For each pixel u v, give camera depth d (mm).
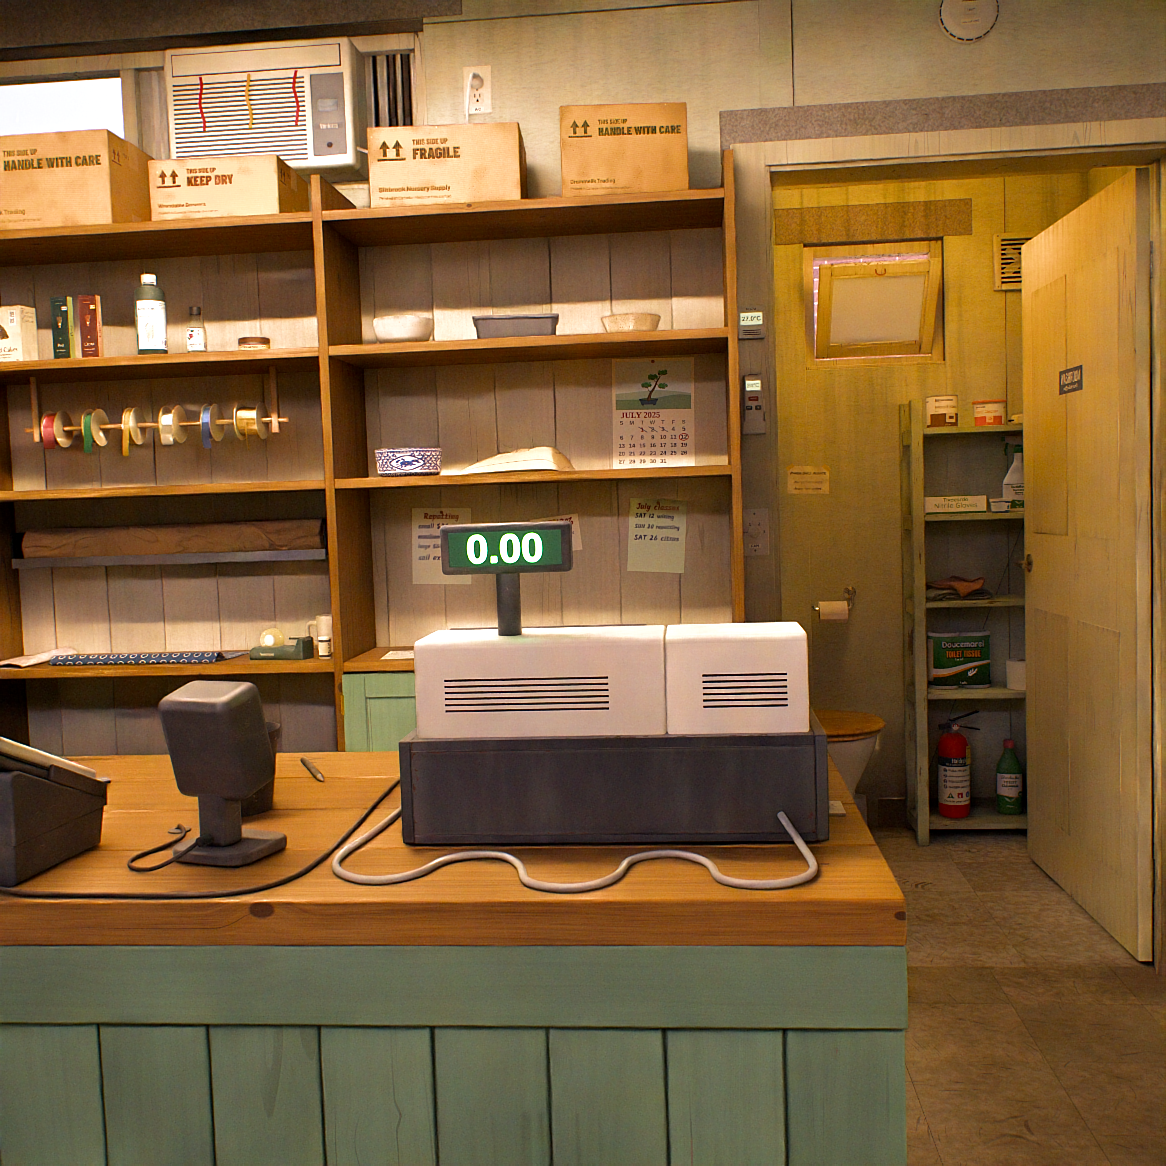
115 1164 1078
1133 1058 2642
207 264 3052
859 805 4403
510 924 1018
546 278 2976
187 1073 1066
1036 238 3780
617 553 3006
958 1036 2777
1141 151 2877
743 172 2936
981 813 4369
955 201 4343
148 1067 1069
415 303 3010
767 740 1141
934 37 2888
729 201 2636
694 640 1157
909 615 4416
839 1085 1012
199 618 3118
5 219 2816
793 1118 1018
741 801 1148
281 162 2786
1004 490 4305
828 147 2914
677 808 1154
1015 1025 2824
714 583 2989
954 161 2909
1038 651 3875
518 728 1178
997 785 4359
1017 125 2881
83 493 2820
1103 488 3273
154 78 3168
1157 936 3076
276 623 3100
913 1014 2902
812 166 2934
